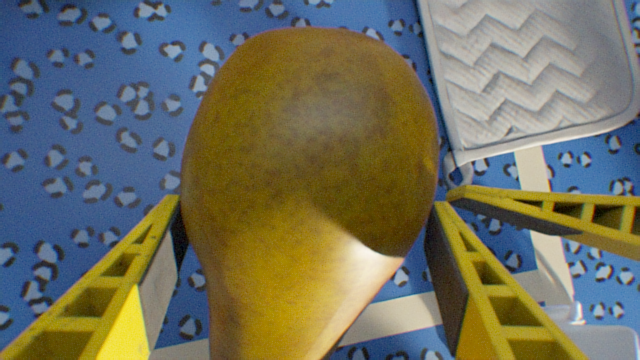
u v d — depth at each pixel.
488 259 0.122
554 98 0.445
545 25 0.451
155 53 0.389
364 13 0.426
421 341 0.406
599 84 0.458
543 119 0.440
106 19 0.384
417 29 0.434
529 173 0.440
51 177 0.365
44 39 0.374
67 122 0.371
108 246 0.367
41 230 0.360
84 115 0.374
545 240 0.436
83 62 0.378
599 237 0.169
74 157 0.369
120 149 0.376
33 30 0.373
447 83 0.424
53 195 0.364
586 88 0.453
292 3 0.415
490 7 0.441
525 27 0.447
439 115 0.430
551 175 0.445
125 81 0.382
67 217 0.364
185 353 0.370
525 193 0.167
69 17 0.379
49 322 0.099
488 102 0.431
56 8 0.378
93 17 0.383
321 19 0.418
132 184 0.375
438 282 0.135
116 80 0.381
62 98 0.372
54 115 0.370
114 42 0.384
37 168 0.364
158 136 0.383
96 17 0.383
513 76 0.439
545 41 0.449
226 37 0.401
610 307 0.442
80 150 0.371
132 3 0.389
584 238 0.177
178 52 0.392
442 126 0.429
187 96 0.390
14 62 0.368
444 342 0.409
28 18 0.373
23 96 0.367
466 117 0.425
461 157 0.419
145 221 0.133
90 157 0.372
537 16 0.451
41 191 0.363
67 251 0.362
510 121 0.433
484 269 0.123
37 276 0.356
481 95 0.430
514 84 0.437
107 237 0.368
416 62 0.431
